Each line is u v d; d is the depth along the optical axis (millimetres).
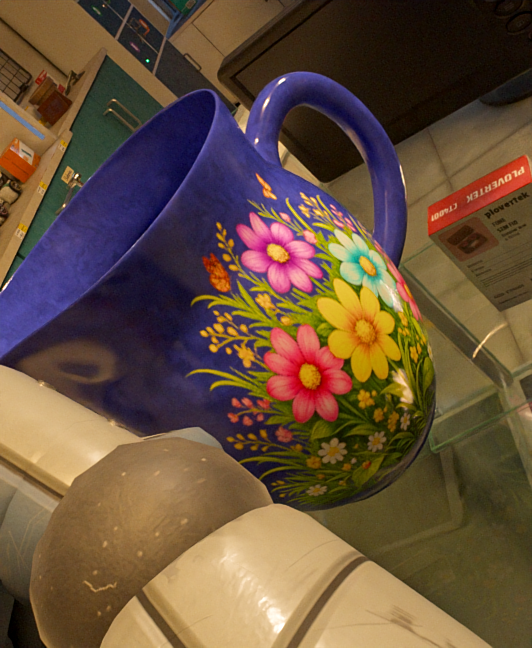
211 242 158
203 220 156
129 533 53
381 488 220
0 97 1928
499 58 302
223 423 171
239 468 61
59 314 151
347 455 188
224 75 338
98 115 2353
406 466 219
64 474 59
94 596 51
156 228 149
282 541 51
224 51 3593
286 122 354
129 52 2893
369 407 184
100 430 64
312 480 190
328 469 189
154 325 159
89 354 162
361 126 234
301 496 197
